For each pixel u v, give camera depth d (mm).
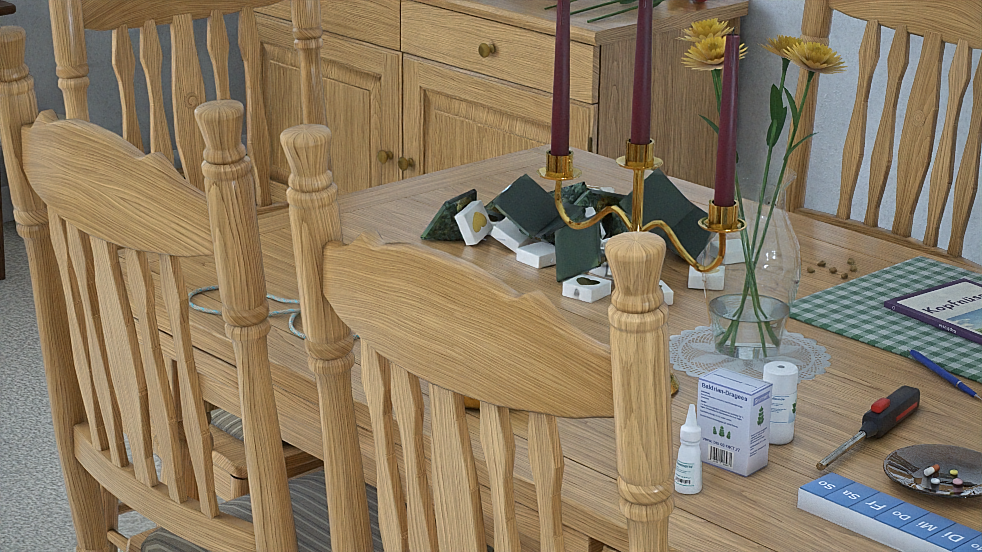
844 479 2010
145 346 2171
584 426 2180
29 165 2261
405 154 4601
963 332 2434
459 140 4454
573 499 2012
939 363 2357
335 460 2006
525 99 4267
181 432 2677
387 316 1810
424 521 1893
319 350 1951
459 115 4442
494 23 4285
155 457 3879
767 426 2073
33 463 3845
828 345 2414
